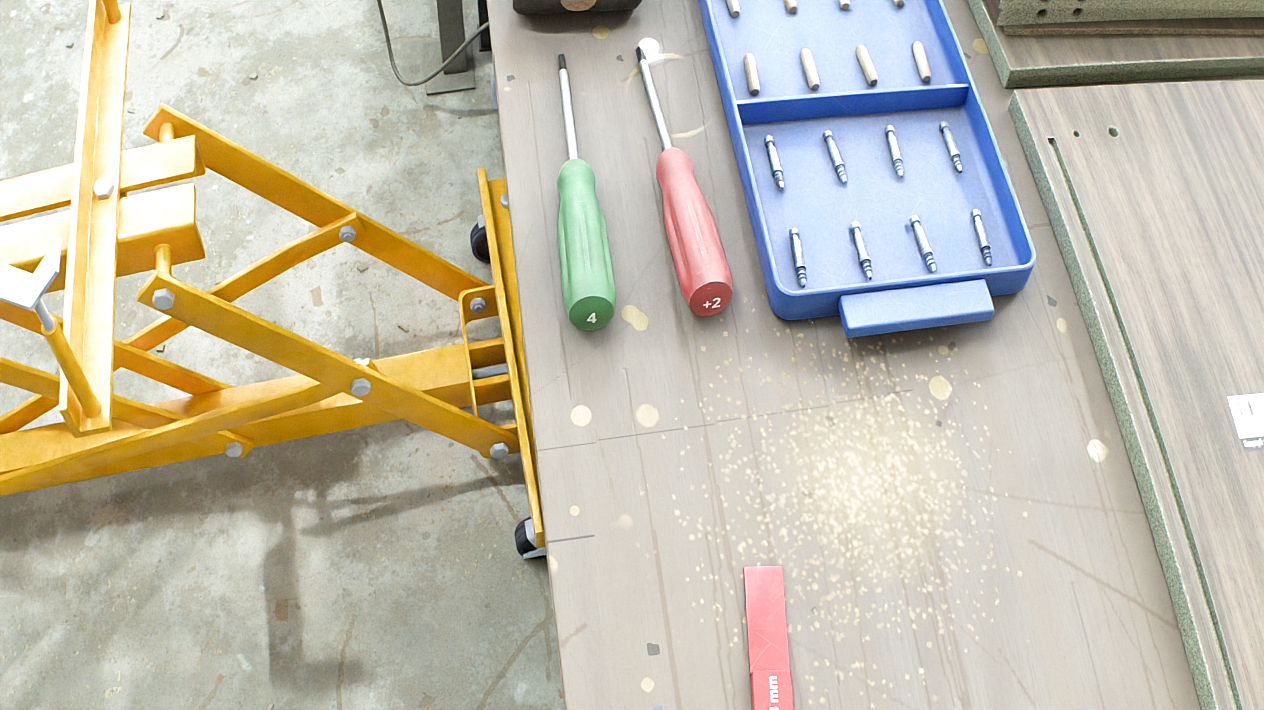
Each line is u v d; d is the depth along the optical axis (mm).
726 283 725
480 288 1633
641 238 778
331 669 1488
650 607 666
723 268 729
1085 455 705
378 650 1500
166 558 1555
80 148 1194
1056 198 772
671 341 743
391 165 1849
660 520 689
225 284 1494
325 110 1903
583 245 738
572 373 733
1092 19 842
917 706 637
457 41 1875
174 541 1566
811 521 688
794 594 668
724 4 869
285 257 1492
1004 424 716
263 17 2005
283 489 1601
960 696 639
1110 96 817
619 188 797
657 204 791
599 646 656
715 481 700
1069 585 667
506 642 1505
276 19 2002
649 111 827
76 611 1519
